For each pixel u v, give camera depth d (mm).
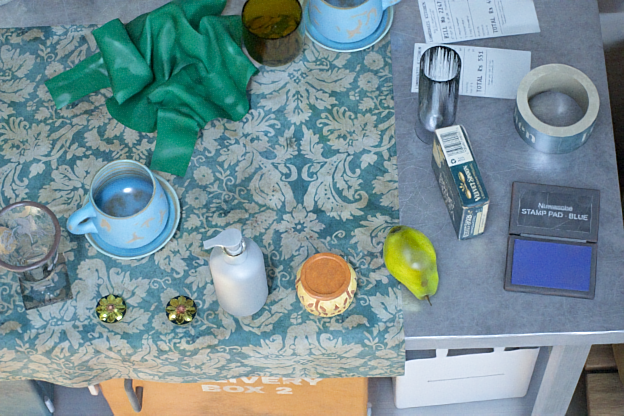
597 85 1988
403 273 1829
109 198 1922
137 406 2205
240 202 1933
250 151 1963
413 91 1992
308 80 2004
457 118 1974
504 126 1967
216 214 1926
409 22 2037
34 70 2026
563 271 1866
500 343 1870
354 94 1993
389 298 1872
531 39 2020
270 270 1893
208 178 1949
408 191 1932
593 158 1943
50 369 1915
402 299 1872
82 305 1881
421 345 1872
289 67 2013
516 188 1921
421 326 1856
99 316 1864
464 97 1986
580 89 1946
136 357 1881
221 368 1917
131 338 1859
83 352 1869
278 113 1985
